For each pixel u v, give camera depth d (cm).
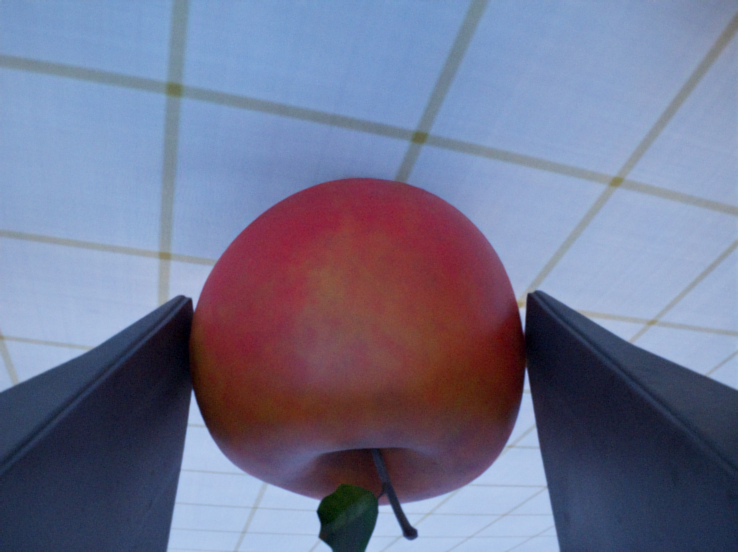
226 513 28.2
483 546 36.5
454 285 8.5
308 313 8.0
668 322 16.6
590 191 12.3
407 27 9.2
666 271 14.7
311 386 7.8
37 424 5.9
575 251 13.8
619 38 9.5
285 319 8.0
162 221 12.3
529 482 26.9
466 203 12.4
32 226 12.2
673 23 9.3
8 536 5.1
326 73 9.8
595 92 10.3
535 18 9.2
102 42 9.1
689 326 16.9
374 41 9.4
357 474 10.2
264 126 10.6
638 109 10.7
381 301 8.0
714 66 9.9
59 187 11.4
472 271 8.9
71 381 6.9
